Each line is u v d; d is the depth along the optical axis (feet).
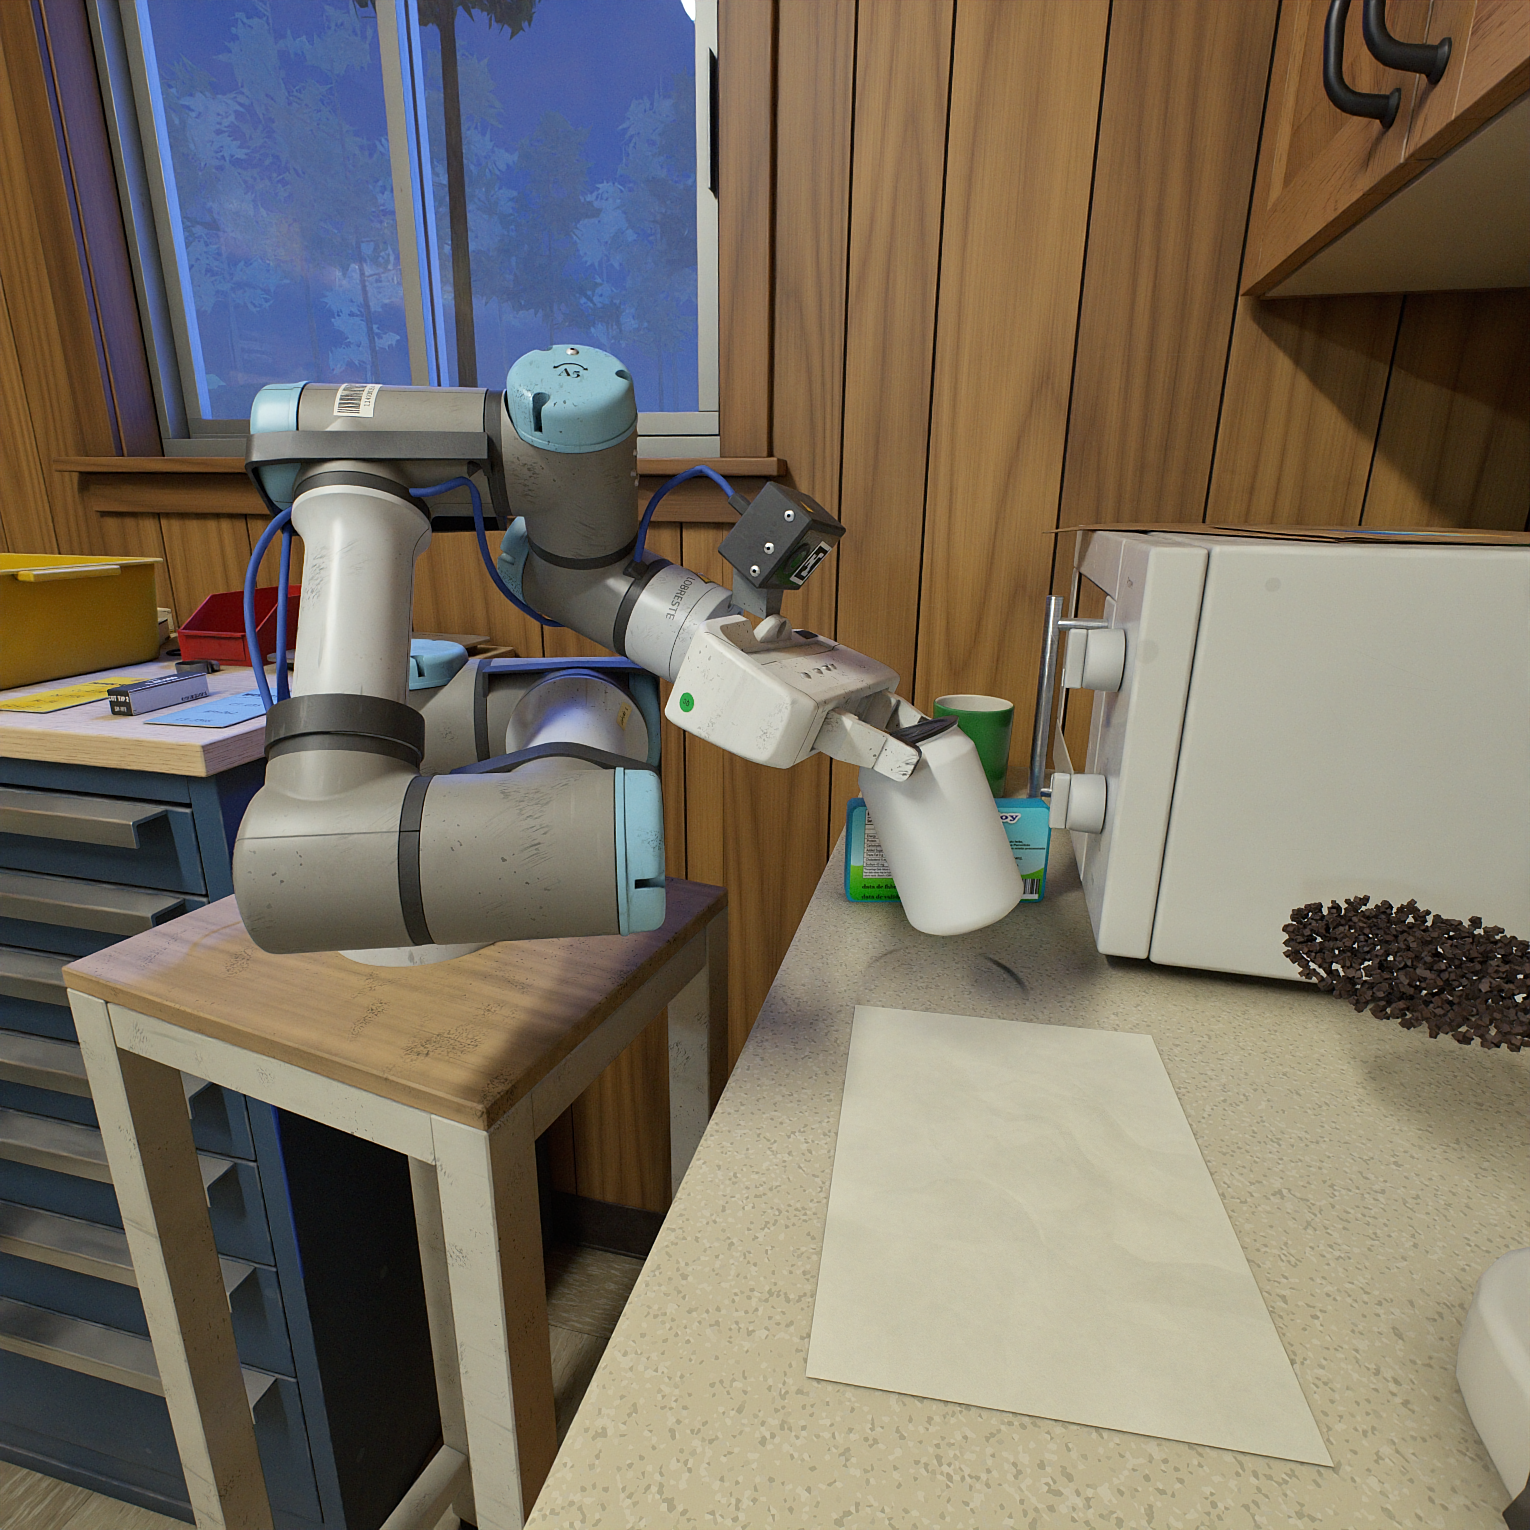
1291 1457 0.923
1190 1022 1.698
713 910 2.296
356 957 1.970
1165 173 2.913
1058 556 3.315
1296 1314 1.089
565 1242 4.872
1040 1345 1.042
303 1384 3.099
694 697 1.365
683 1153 2.517
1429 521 3.002
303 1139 2.895
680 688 1.386
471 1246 1.620
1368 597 1.548
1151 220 2.957
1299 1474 0.910
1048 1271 1.142
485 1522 1.846
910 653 3.548
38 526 4.423
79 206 3.889
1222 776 1.689
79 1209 3.133
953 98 2.997
